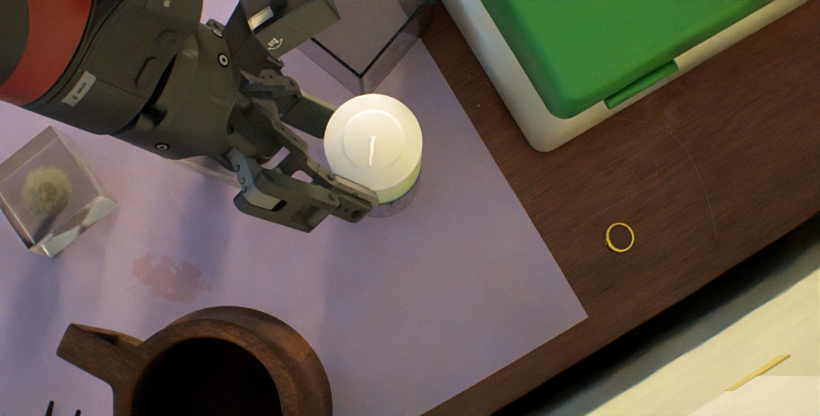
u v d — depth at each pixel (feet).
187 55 2.243
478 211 3.057
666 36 2.475
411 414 3.004
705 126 3.089
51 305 3.020
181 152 2.335
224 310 2.743
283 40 2.284
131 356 2.454
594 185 3.071
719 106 3.095
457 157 3.072
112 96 2.159
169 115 2.250
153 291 3.028
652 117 3.091
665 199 3.069
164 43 2.153
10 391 2.998
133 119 2.253
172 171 3.062
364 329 3.024
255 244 3.041
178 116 2.260
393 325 3.025
